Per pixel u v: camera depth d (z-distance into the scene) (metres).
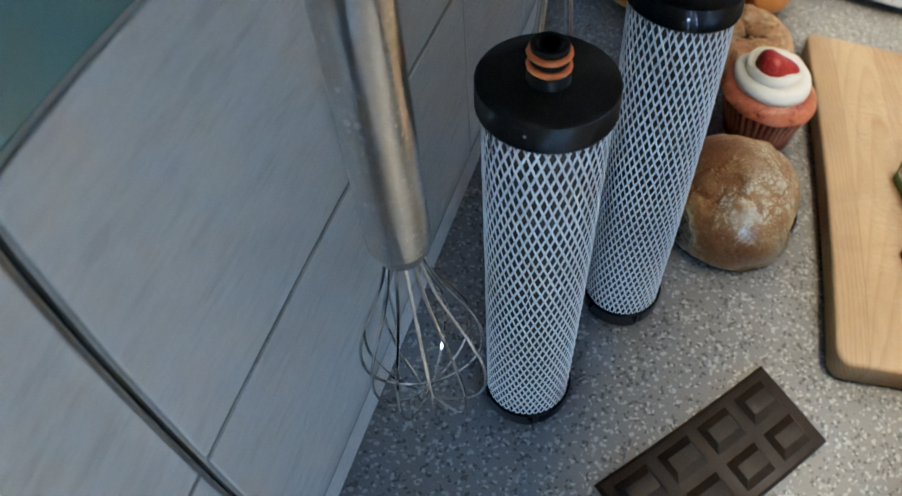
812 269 0.462
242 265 0.249
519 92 0.235
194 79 0.196
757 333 0.437
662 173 0.337
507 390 0.388
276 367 0.294
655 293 0.438
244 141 0.231
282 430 0.314
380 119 0.179
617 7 0.642
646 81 0.298
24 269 0.152
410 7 0.347
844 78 0.543
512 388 0.384
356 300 0.371
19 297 0.148
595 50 0.246
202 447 0.246
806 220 0.486
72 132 0.154
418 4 0.357
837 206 0.465
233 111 0.221
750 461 0.380
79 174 0.160
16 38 0.130
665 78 0.291
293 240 0.285
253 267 0.257
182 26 0.184
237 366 0.261
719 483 0.374
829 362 0.412
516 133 0.230
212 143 0.214
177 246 0.208
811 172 0.513
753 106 0.488
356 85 0.169
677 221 0.378
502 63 0.244
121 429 0.197
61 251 0.160
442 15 0.401
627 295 0.425
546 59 0.225
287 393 0.311
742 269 0.458
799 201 0.462
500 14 0.528
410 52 0.363
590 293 0.450
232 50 0.211
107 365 0.191
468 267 0.481
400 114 0.182
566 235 0.274
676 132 0.314
